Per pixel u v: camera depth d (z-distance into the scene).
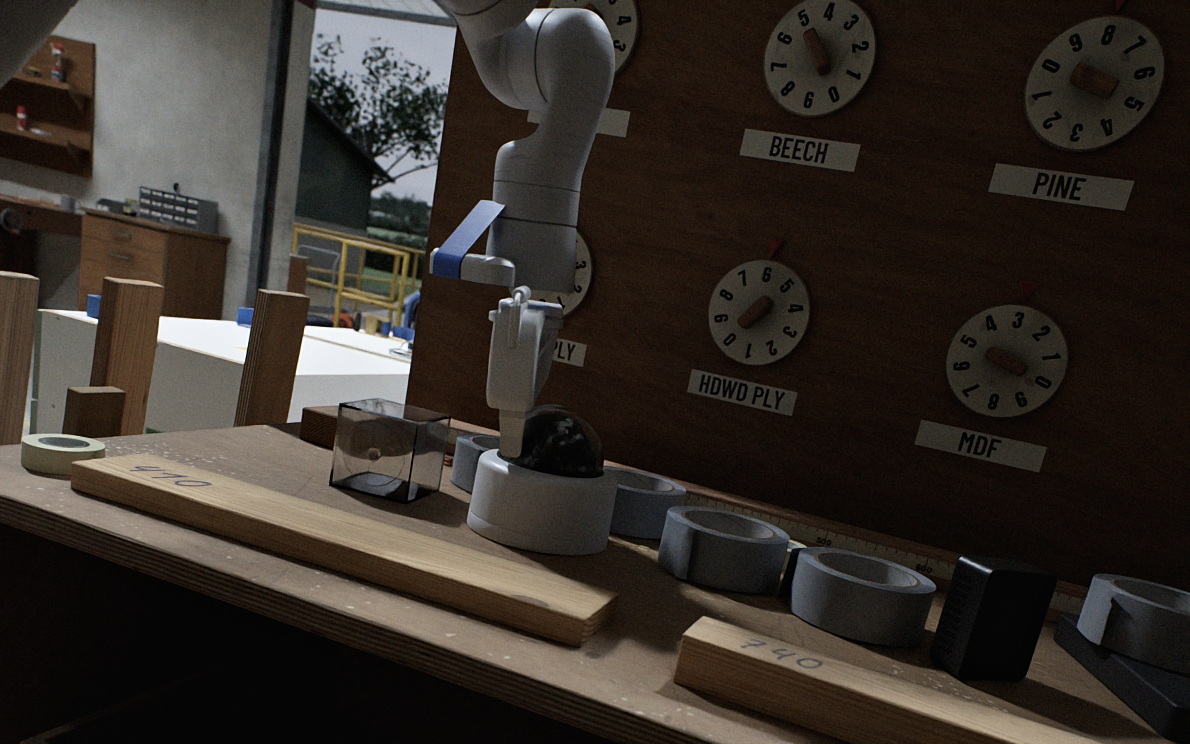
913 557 0.930
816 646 0.688
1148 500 0.975
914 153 0.999
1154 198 0.933
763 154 1.052
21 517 0.652
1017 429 1.006
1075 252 0.963
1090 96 0.928
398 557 0.629
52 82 6.232
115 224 5.832
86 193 6.528
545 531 0.771
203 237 5.978
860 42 0.991
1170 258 0.936
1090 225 0.954
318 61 37.279
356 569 0.632
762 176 1.056
